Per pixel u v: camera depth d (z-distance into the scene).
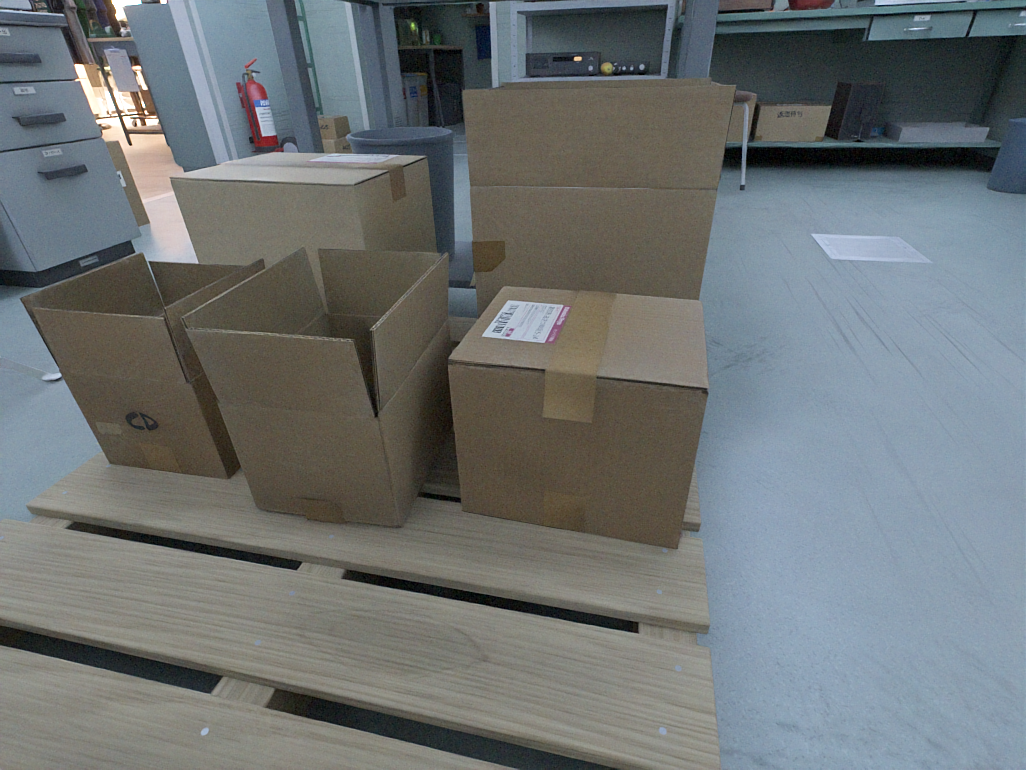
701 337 0.603
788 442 0.970
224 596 0.589
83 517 0.706
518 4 3.009
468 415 0.604
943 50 3.063
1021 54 2.896
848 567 0.733
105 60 5.594
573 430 0.578
